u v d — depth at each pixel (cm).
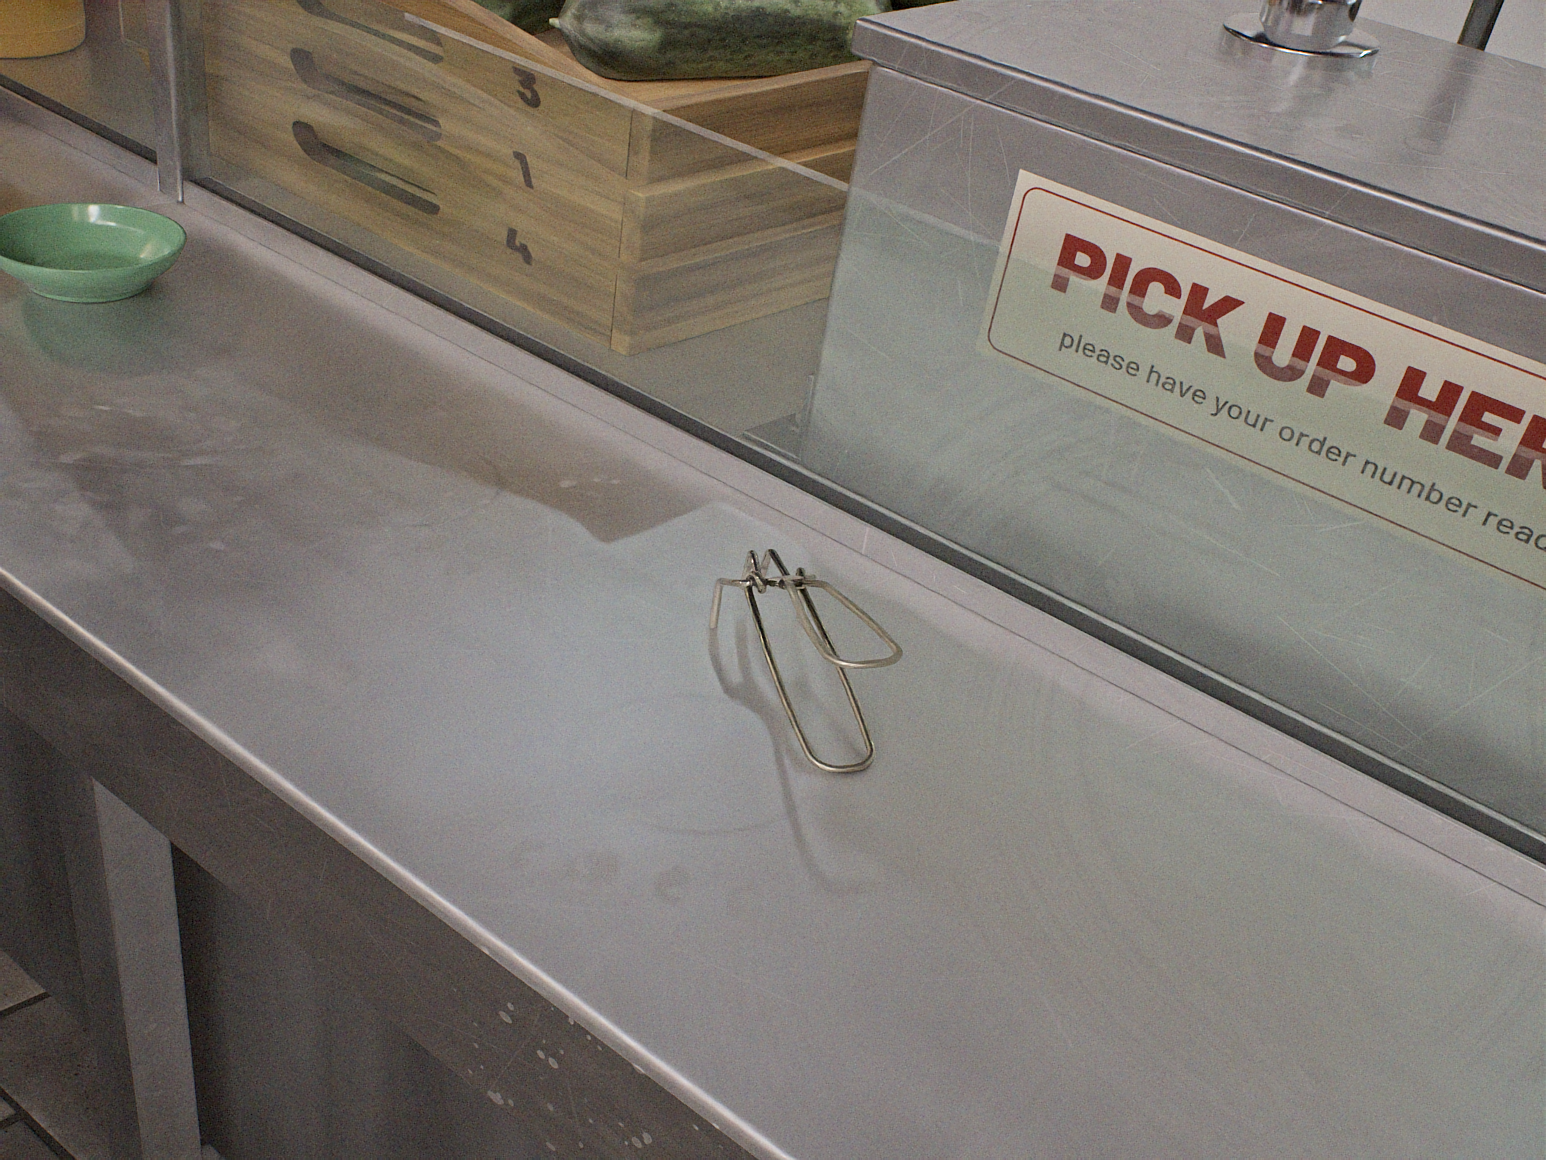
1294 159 49.9
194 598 57.4
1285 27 57.9
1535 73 59.9
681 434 67.4
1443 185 49.2
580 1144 47.6
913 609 61.1
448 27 71.5
